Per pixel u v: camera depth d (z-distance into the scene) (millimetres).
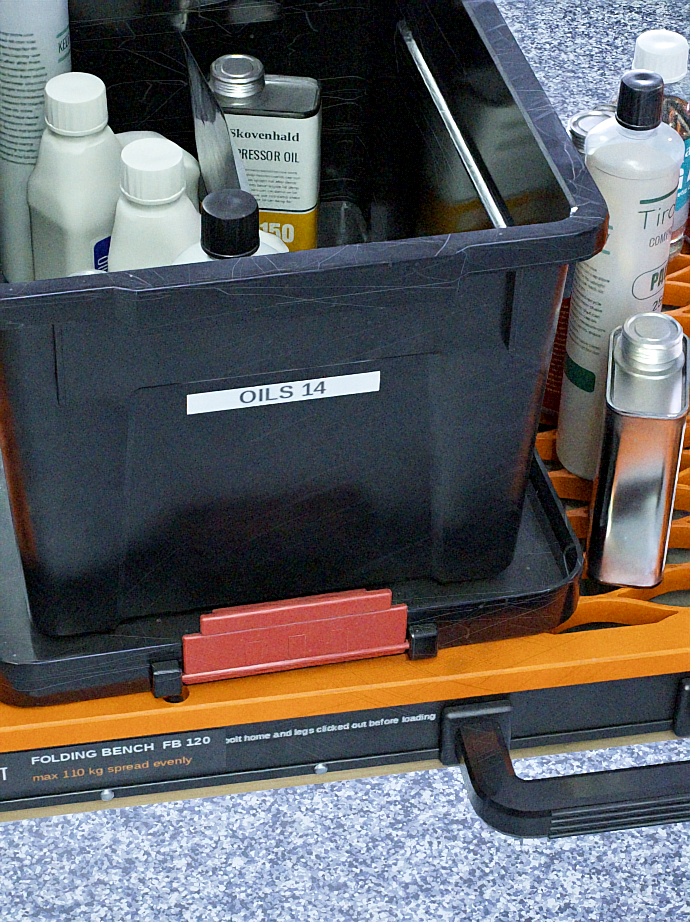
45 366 987
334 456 1068
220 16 1284
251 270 966
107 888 1979
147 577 1094
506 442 1079
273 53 1305
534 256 995
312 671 1109
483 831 2036
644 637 1132
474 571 1132
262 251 1091
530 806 1085
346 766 1136
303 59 1318
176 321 969
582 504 1241
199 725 1097
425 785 2075
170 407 1026
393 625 1096
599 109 1294
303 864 2004
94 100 1160
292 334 1006
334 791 2067
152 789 1121
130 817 2038
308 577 1118
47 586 1075
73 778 1108
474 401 1057
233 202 1070
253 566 1104
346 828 2035
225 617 1067
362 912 1966
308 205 1287
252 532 1089
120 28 1275
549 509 1172
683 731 1155
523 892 1986
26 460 1021
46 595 1079
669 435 1096
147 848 2013
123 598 1099
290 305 977
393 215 1280
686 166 1321
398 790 2070
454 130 1164
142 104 1305
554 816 1085
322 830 2033
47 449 1019
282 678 1105
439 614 1104
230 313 972
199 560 1094
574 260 1002
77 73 1176
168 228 1131
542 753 1159
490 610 1110
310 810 2050
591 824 1094
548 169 1036
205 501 1069
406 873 1999
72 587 1078
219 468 1057
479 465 1085
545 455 1252
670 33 1299
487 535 1117
